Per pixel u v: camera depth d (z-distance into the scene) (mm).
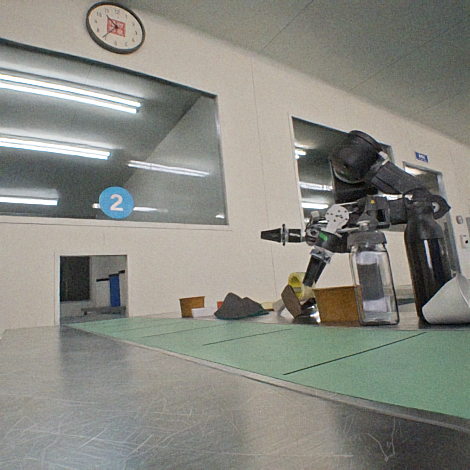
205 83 2344
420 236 629
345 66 2912
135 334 821
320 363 354
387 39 2585
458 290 485
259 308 1077
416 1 2202
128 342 668
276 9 2232
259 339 556
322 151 4745
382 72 3030
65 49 1824
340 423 195
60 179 4927
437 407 197
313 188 6523
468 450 147
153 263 1860
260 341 534
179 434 201
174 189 3653
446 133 4468
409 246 647
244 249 2231
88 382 354
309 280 846
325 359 371
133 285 1775
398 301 2535
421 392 228
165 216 3853
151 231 1893
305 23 2380
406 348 383
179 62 2256
